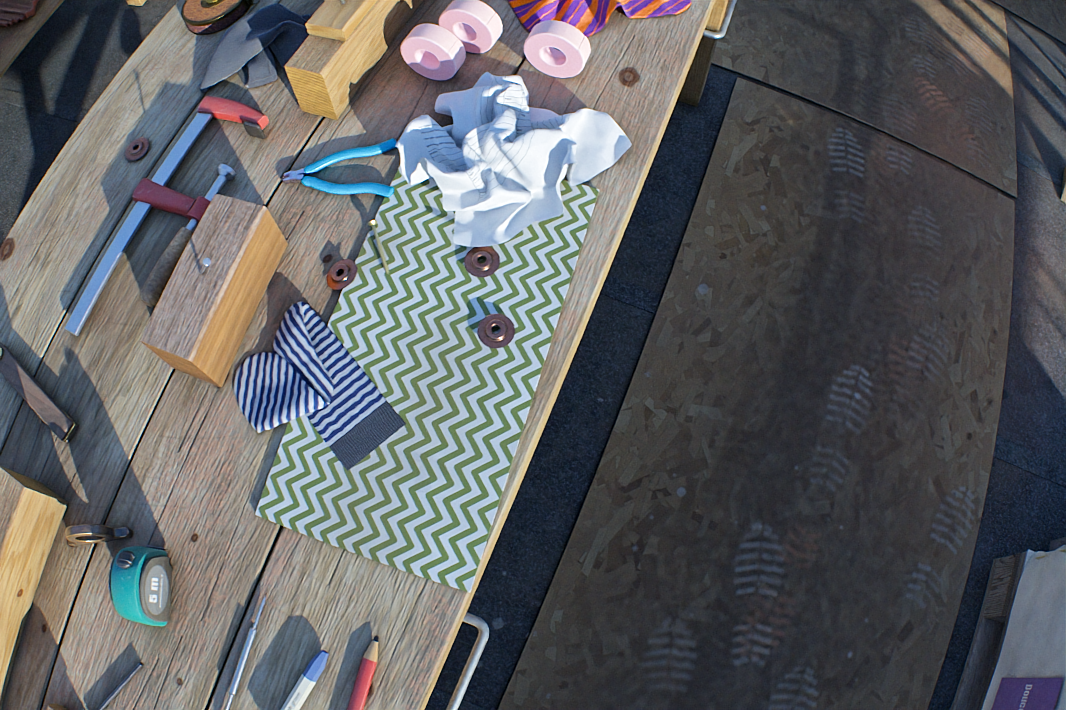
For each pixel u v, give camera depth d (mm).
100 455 629
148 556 550
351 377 653
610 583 1397
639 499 1457
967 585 1380
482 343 668
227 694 553
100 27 2002
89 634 564
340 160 742
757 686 1315
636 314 1610
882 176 1745
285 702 547
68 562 589
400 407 646
